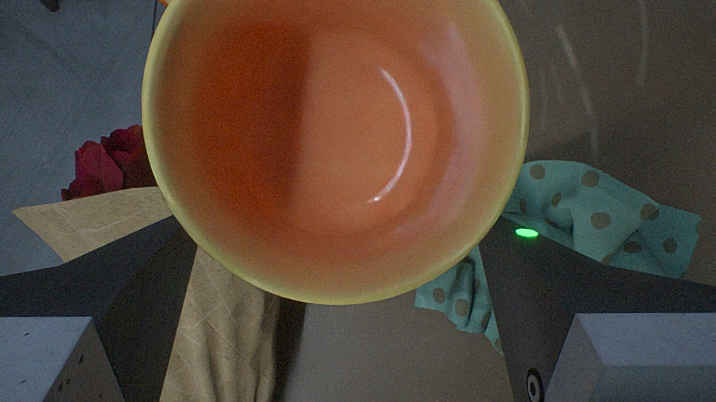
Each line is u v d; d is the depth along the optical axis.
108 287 0.088
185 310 0.307
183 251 0.123
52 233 0.276
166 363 0.111
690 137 0.430
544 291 0.094
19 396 0.065
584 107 0.426
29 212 0.269
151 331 0.102
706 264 0.440
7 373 0.068
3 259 1.316
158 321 0.106
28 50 1.273
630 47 0.423
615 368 0.073
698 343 0.077
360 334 0.437
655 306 0.088
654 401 0.078
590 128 0.427
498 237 0.122
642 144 0.430
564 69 0.423
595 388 0.076
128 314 0.091
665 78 0.426
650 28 0.422
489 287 0.129
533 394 0.098
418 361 0.441
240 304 0.327
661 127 0.429
